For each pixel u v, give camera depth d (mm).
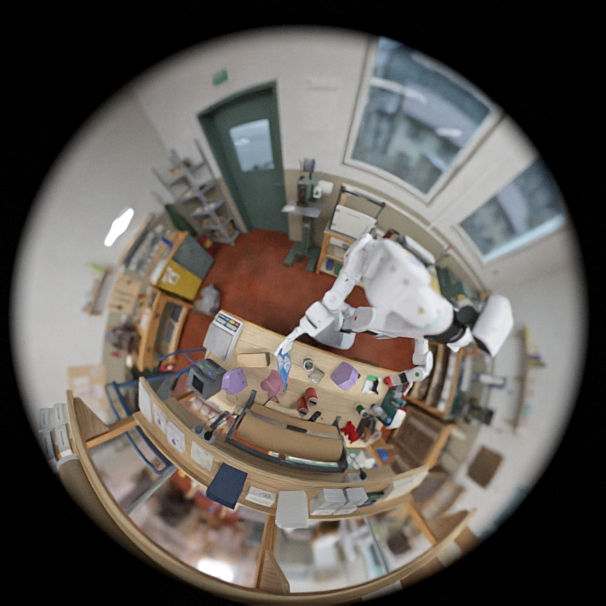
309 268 1771
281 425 450
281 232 2015
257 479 157
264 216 1680
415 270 133
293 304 1720
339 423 620
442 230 549
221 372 626
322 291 1760
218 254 1938
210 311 1479
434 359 1404
